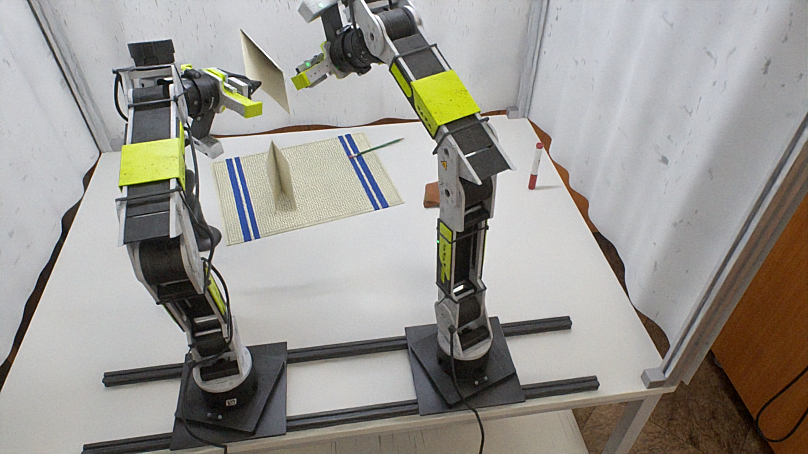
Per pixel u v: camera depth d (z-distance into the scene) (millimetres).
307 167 1506
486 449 1462
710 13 881
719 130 855
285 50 1498
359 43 808
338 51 883
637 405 1100
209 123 941
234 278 1223
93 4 1346
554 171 1494
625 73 1158
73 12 1346
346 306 1166
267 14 1426
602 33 1224
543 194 1425
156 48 817
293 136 1619
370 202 1401
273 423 951
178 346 1096
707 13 887
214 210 1386
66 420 986
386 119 1810
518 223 1347
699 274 983
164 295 715
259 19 1428
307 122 1657
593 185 1365
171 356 1079
